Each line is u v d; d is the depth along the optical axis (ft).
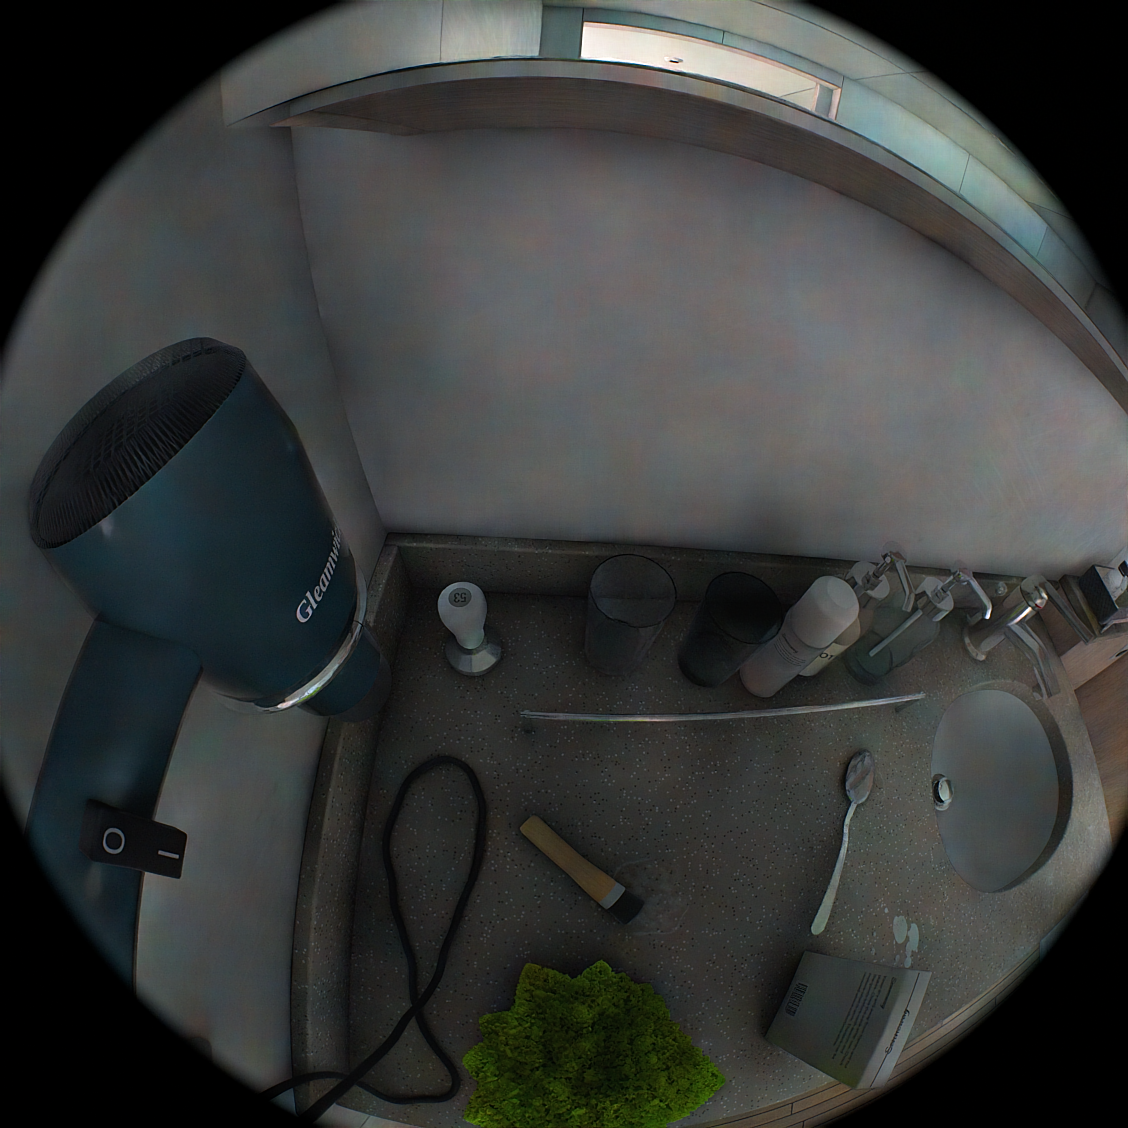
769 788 1.011
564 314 0.725
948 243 0.389
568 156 0.478
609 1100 0.286
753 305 0.681
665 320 0.727
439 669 1.184
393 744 1.028
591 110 0.293
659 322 0.731
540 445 0.983
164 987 0.181
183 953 0.251
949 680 1.234
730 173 0.479
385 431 0.937
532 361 0.808
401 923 0.721
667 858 0.893
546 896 0.820
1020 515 1.051
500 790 0.984
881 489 1.038
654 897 0.827
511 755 1.047
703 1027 0.588
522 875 0.850
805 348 0.739
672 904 0.815
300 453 0.306
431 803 0.942
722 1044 0.548
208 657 0.258
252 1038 0.273
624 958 0.724
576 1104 0.289
